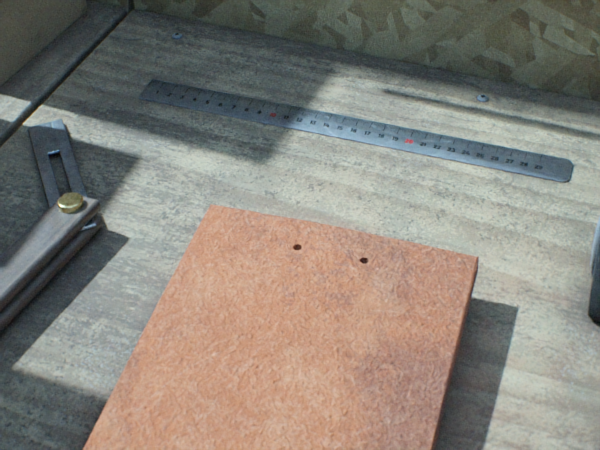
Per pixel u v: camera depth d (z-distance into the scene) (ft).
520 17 2.887
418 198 2.590
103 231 2.495
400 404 2.010
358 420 1.983
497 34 2.927
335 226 2.360
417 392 2.030
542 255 2.441
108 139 2.761
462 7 2.928
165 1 3.221
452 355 2.096
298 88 2.937
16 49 2.967
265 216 2.386
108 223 2.517
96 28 3.168
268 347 2.107
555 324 2.281
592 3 2.808
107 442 1.959
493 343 2.239
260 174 2.656
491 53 2.955
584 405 2.117
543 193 2.606
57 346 2.227
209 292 2.217
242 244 2.320
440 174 2.659
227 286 2.228
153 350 2.109
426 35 2.995
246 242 2.325
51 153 2.689
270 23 3.137
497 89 2.939
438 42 2.992
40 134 2.755
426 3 2.957
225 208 2.410
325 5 3.057
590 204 2.577
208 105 2.869
